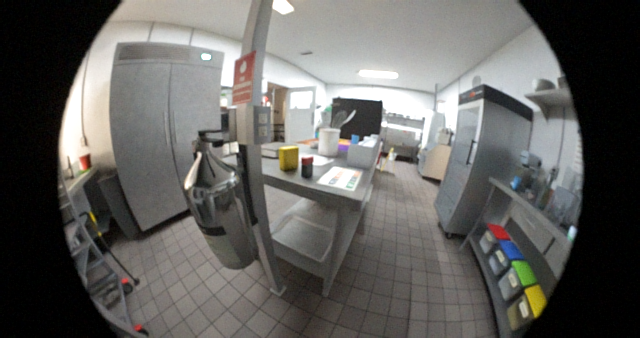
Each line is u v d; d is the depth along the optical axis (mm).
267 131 416
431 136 3310
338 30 1667
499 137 678
